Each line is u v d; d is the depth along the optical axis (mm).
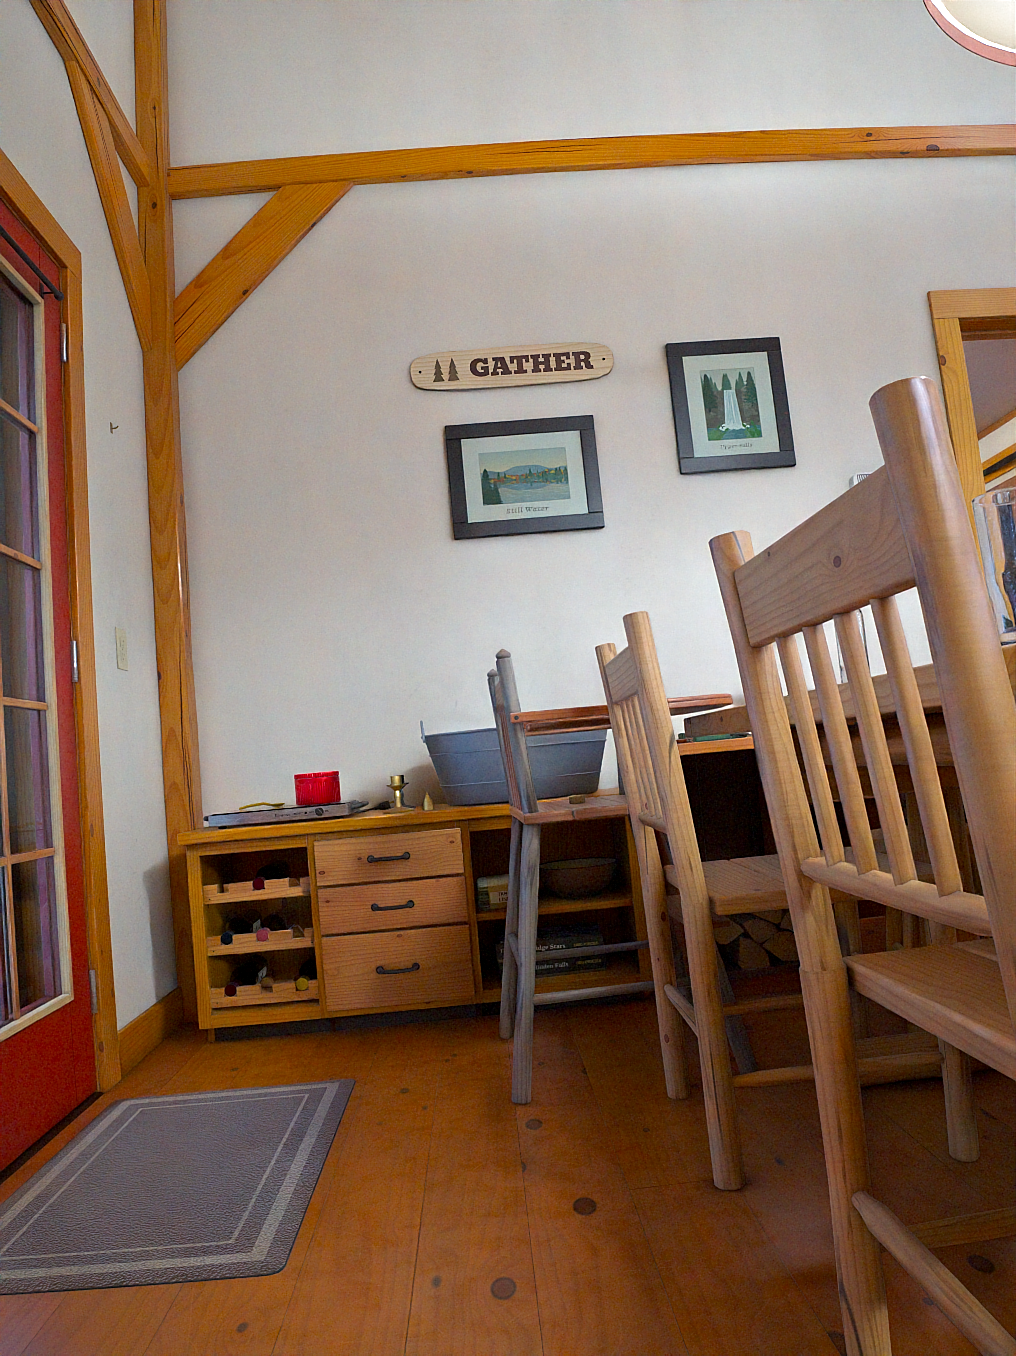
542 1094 1913
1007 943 560
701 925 1448
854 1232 914
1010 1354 640
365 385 3053
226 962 2712
